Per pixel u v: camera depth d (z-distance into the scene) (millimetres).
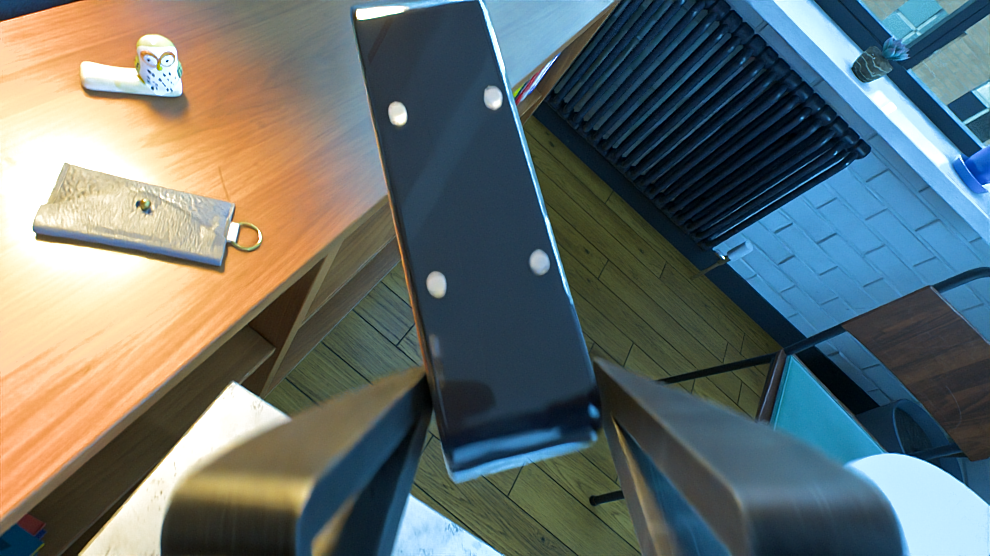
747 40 1368
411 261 125
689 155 1684
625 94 1726
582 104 1817
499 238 128
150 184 386
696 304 1899
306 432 90
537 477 1262
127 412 323
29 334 316
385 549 105
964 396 1073
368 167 501
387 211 899
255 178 437
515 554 1150
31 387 305
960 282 975
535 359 121
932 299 996
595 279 1688
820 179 1472
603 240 1799
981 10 1275
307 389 1088
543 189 1762
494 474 1210
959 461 1883
